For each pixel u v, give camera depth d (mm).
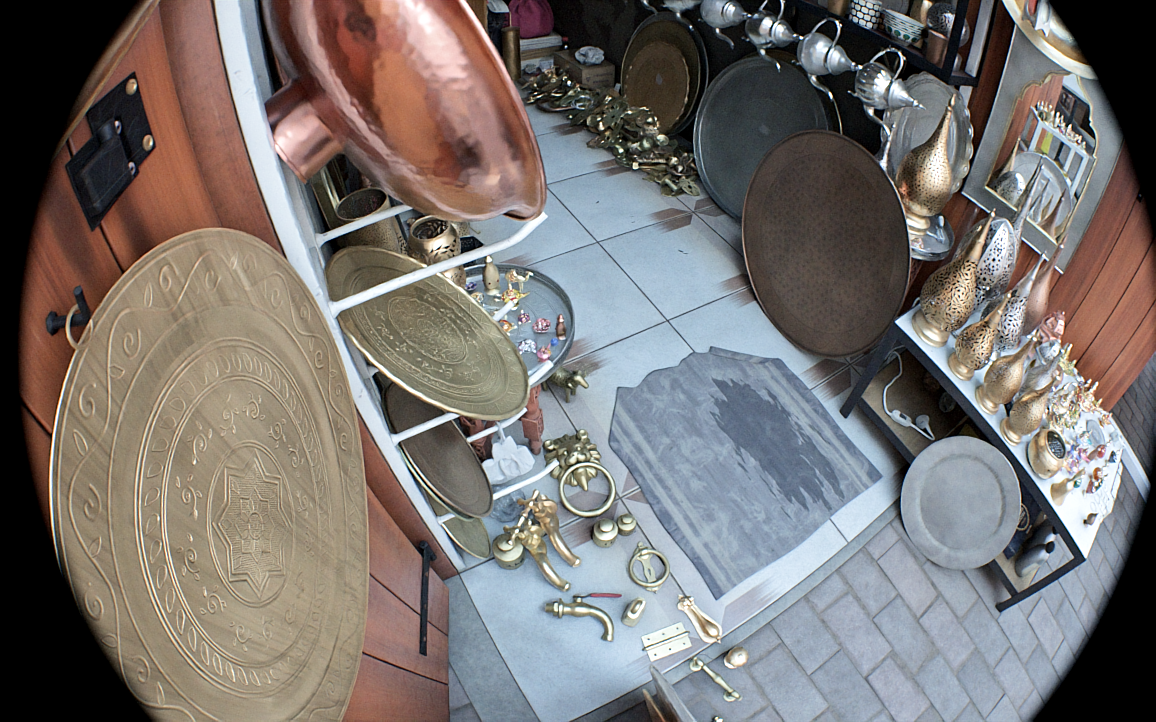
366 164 381
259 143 319
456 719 836
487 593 1026
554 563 1078
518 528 1014
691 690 895
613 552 1098
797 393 1374
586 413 1329
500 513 1149
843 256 1261
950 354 1000
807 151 1277
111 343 170
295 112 352
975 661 841
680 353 1460
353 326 543
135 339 191
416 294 708
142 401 199
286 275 369
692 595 1033
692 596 1032
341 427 469
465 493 836
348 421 483
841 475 1212
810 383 1402
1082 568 927
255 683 244
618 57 2436
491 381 676
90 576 124
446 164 345
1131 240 714
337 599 408
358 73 278
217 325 281
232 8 228
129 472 180
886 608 980
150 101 194
